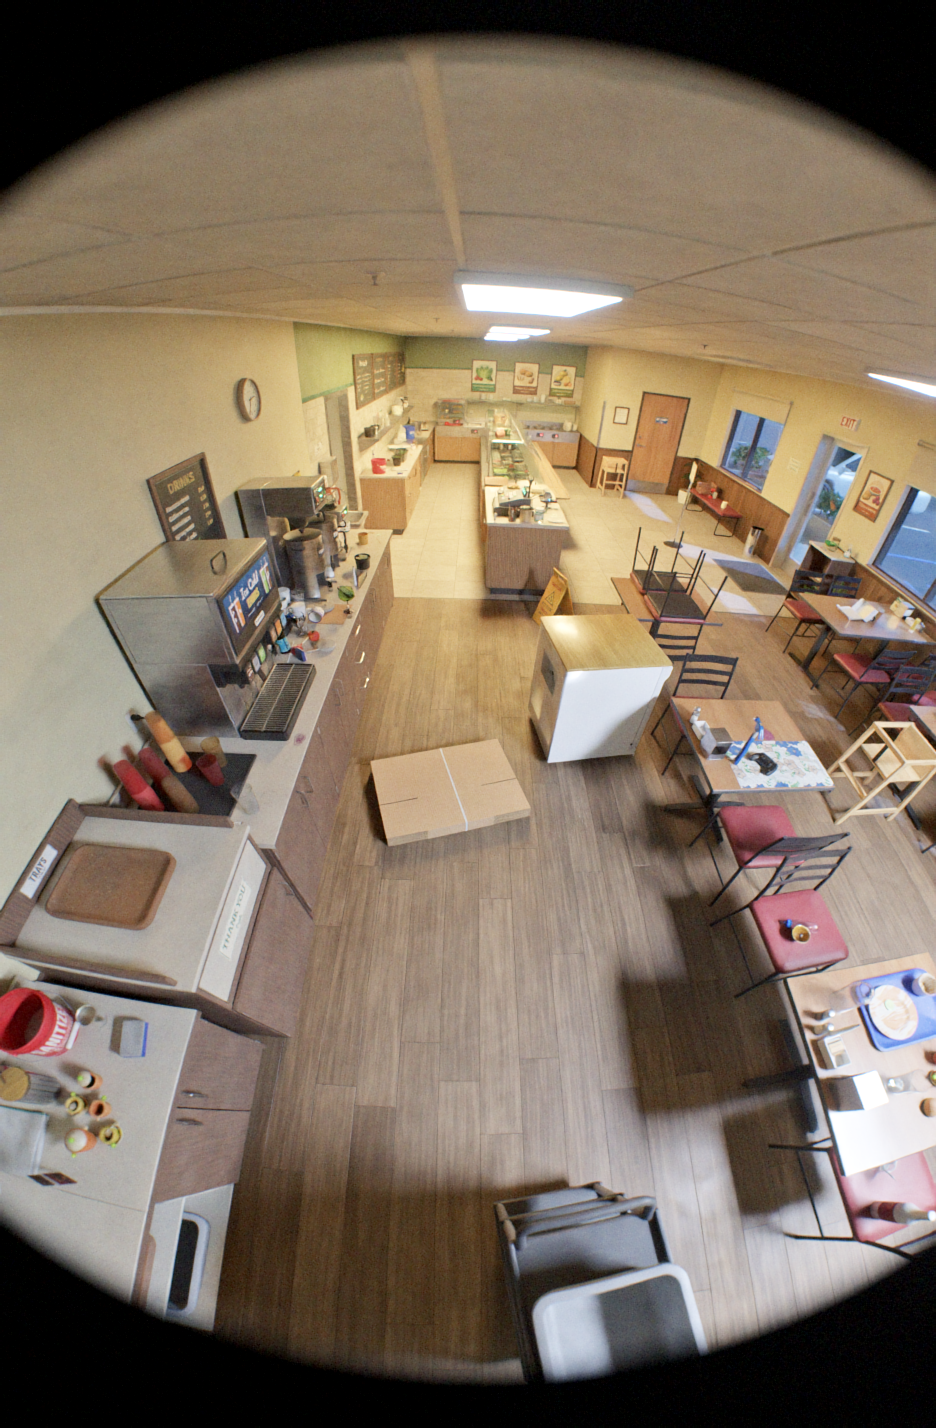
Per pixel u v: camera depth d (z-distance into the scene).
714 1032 1.993
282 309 2.378
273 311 2.460
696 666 4.367
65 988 1.249
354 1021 2.007
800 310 1.159
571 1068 1.884
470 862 2.723
